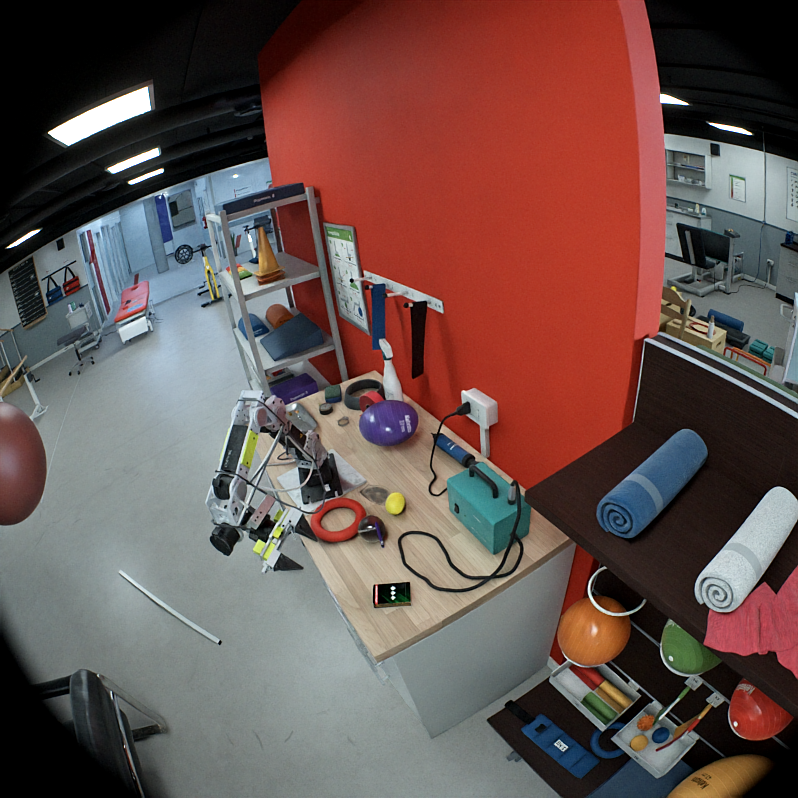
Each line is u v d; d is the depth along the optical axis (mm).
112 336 6440
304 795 1180
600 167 671
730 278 5042
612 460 790
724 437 688
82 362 5346
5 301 5131
